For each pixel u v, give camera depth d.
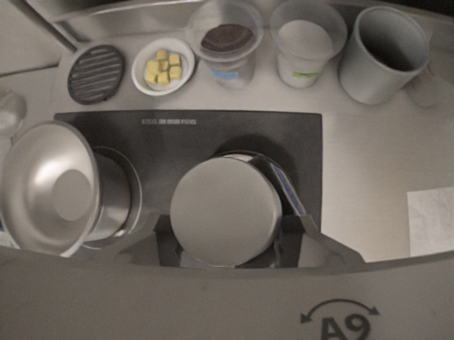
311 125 0.519
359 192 0.494
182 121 0.547
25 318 0.050
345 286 0.066
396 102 0.512
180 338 0.052
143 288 0.066
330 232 0.488
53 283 0.064
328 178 0.504
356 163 0.503
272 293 0.066
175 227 0.105
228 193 0.102
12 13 0.536
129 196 0.522
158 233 0.109
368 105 0.517
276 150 0.519
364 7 0.451
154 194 0.529
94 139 0.563
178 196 0.107
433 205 0.470
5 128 0.701
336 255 0.091
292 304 0.062
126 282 0.068
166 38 0.553
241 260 0.096
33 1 0.510
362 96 0.490
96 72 0.575
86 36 0.594
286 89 0.540
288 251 0.111
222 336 0.053
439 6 0.452
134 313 0.058
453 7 0.439
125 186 0.512
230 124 0.536
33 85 0.711
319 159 0.508
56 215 0.453
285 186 0.183
